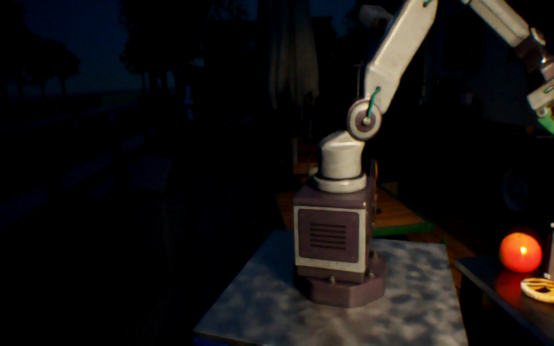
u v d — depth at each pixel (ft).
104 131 11.623
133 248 11.782
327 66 50.332
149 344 7.371
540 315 2.261
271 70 9.166
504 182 11.889
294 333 2.445
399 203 6.407
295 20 8.708
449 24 15.795
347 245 2.592
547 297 2.339
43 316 8.520
